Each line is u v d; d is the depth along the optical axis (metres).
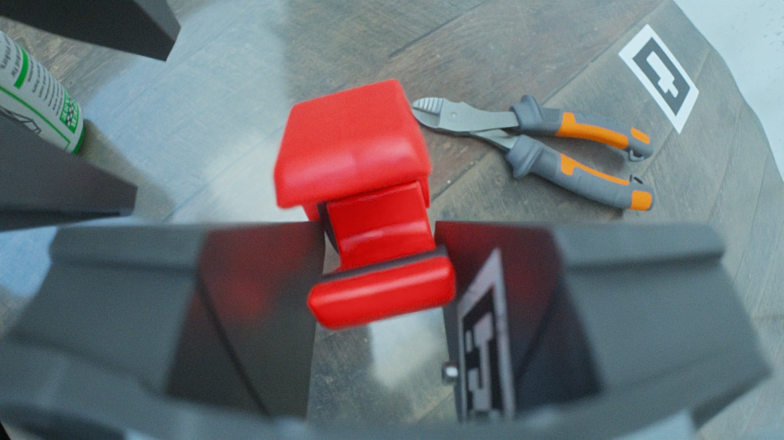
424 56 0.291
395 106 0.079
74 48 0.235
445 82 0.290
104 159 0.228
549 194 0.287
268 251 0.063
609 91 0.323
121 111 0.238
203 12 0.266
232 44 0.265
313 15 0.282
